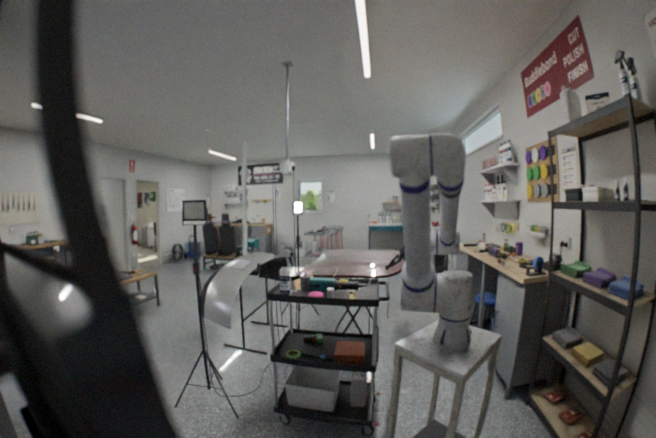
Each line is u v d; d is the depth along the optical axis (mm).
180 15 1734
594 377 740
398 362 1163
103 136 4337
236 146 6768
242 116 4491
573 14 1039
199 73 2785
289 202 8877
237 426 1653
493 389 1742
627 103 524
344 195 8448
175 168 7614
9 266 245
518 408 1406
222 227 6507
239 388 2125
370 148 7432
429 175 835
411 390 2021
